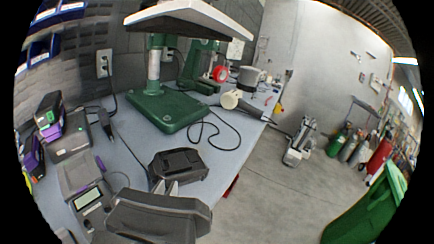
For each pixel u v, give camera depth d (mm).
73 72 268
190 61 715
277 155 1543
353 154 1348
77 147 172
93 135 252
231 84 1022
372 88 973
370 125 1115
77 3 91
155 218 77
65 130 153
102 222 72
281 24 1642
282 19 1599
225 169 286
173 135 359
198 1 145
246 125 490
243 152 351
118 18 354
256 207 868
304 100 1754
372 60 856
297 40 1536
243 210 837
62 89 232
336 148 1478
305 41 1472
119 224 52
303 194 976
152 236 52
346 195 816
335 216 606
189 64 726
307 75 1624
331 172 1254
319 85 1555
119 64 473
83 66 304
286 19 1563
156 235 55
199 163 252
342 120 1493
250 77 861
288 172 1277
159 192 141
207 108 495
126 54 484
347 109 1401
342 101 1377
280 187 1077
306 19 1325
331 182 1082
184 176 211
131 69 544
